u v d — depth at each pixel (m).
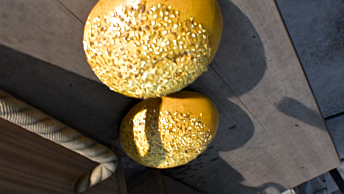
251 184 0.420
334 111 1.665
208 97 0.254
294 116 0.313
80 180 0.195
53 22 0.170
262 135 0.326
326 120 1.237
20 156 0.173
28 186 0.167
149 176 0.307
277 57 0.239
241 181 0.404
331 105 1.608
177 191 0.325
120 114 0.242
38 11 0.163
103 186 0.225
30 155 0.179
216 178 0.377
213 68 0.230
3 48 0.174
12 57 0.180
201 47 0.164
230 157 0.345
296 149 0.373
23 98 0.205
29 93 0.203
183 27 0.152
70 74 0.200
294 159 0.394
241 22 0.204
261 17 0.205
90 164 0.225
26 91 0.201
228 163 0.355
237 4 0.192
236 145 0.327
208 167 0.349
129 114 0.226
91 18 0.156
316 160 0.415
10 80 0.191
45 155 0.190
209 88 0.246
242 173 0.386
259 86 0.261
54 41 0.179
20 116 0.136
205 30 0.160
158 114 0.216
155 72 0.163
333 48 1.264
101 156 0.176
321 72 1.368
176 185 0.330
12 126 0.178
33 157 0.181
